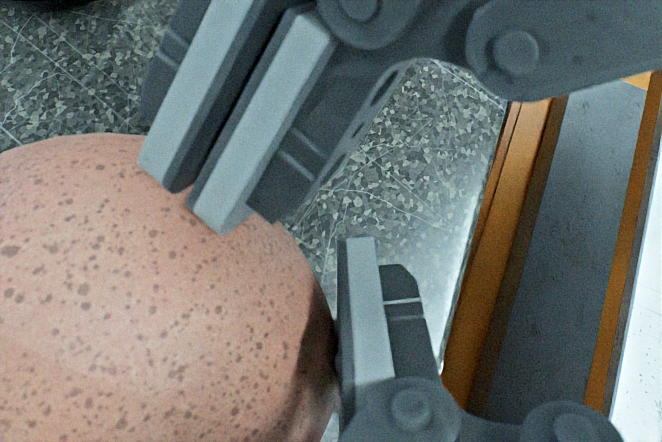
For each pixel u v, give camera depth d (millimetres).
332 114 78
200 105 80
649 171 434
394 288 102
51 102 252
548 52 63
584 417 71
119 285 84
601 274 892
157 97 88
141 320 83
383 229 250
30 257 83
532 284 872
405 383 75
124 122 253
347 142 84
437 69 283
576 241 907
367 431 68
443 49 72
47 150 100
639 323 380
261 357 91
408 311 96
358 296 94
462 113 276
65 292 81
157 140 84
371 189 256
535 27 63
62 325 80
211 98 79
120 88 258
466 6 70
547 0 62
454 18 71
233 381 87
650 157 442
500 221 1001
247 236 100
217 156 81
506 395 808
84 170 95
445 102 277
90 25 268
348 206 252
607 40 60
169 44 86
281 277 101
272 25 81
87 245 85
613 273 430
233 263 95
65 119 250
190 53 79
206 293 89
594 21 61
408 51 73
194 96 80
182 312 86
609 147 979
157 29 272
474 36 65
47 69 257
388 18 68
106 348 81
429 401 71
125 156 100
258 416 89
